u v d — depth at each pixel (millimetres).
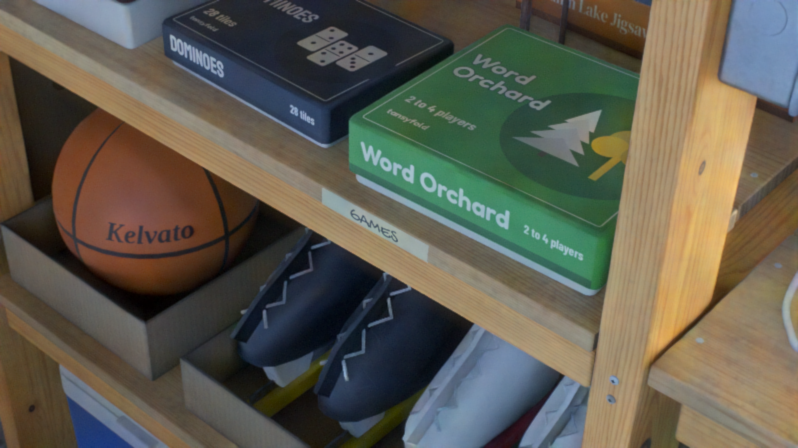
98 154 1377
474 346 1181
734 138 789
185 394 1357
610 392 870
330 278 1296
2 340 1601
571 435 1136
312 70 1042
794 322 870
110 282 1440
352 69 1045
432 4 1236
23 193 1526
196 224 1385
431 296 965
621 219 792
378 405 1241
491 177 898
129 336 1391
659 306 812
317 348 1330
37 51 1204
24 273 1505
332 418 1236
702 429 834
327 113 1001
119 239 1375
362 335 1227
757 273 913
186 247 1391
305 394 1389
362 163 969
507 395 1203
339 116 1012
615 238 804
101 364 1426
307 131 1023
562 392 1161
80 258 1430
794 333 852
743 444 815
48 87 1607
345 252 1302
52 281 1462
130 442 1571
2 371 1627
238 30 1093
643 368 841
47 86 1605
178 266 1403
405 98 981
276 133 1044
